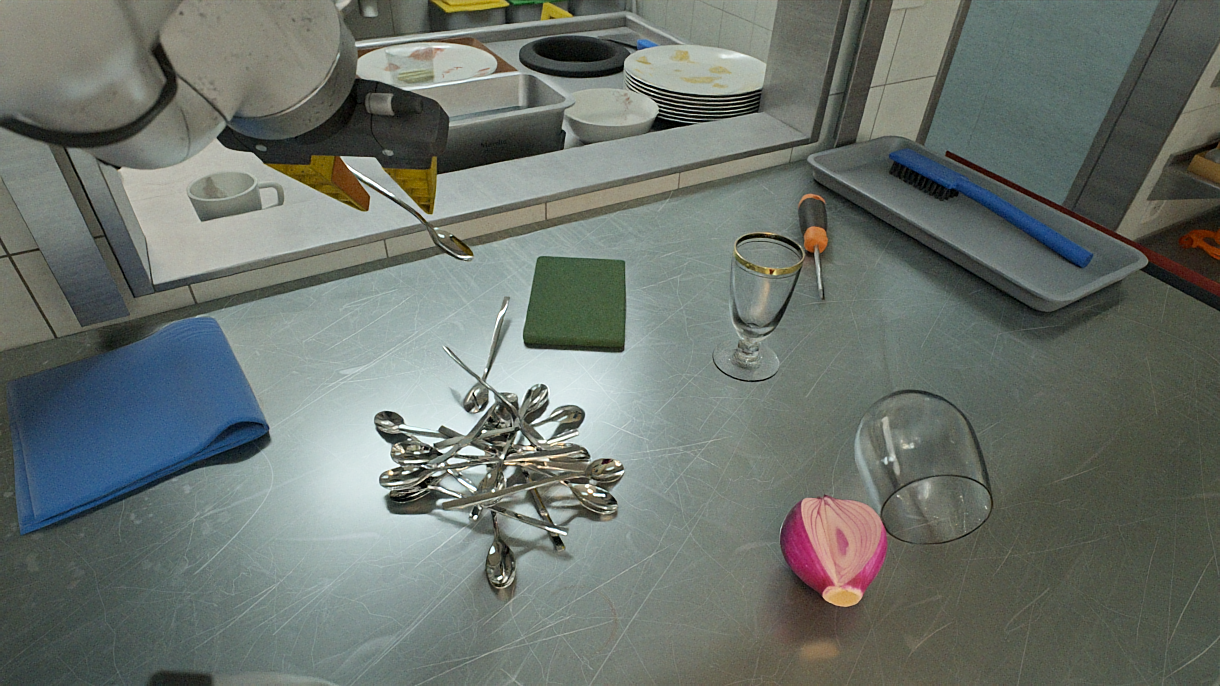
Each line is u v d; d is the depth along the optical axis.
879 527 0.473
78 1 0.078
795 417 0.636
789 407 0.645
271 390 0.632
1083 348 0.734
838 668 0.459
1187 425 0.651
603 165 0.937
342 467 0.568
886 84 1.062
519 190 0.873
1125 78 1.683
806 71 1.011
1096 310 0.789
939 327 0.750
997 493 0.578
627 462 0.586
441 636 0.464
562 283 0.764
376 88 0.379
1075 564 0.528
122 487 0.538
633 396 0.647
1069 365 0.711
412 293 0.754
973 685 0.454
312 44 0.306
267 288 0.749
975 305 0.785
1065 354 0.724
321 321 0.710
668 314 0.745
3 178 0.557
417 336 0.699
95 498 0.525
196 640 0.453
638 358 0.689
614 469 0.578
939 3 1.019
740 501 0.560
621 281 0.772
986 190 0.924
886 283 0.810
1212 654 0.476
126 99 0.220
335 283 0.761
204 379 0.613
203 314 0.711
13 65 0.079
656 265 0.817
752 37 2.786
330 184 0.459
